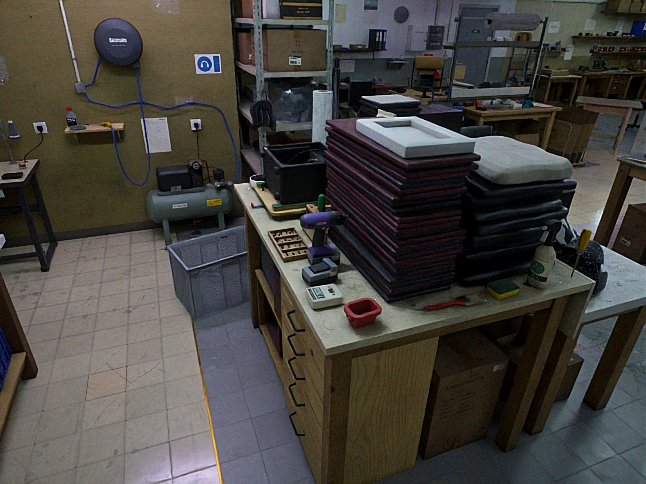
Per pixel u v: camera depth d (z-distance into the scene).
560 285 1.558
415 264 1.394
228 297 2.962
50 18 3.108
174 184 3.639
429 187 1.298
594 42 9.691
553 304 1.625
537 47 5.967
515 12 8.649
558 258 1.851
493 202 1.462
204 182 4.050
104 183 3.738
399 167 1.276
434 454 1.999
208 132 3.860
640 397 2.349
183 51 3.504
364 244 1.592
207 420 2.162
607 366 2.146
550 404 2.037
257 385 2.373
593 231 4.206
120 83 3.446
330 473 1.591
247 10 3.340
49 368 2.456
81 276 3.315
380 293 1.467
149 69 3.475
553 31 9.167
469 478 1.915
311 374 1.634
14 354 2.270
